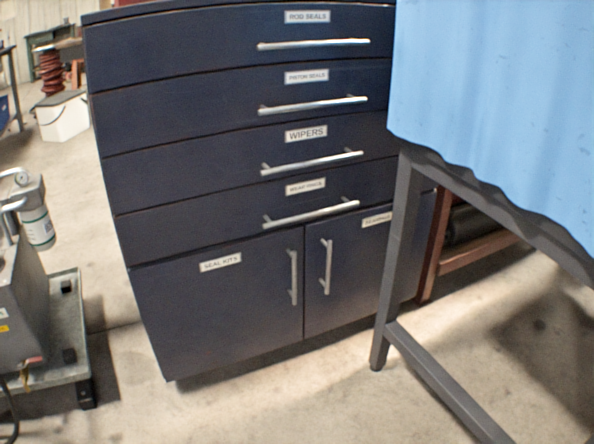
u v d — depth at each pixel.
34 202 0.942
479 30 0.551
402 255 0.968
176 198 0.822
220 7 0.667
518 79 0.518
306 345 1.304
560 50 0.427
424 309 1.439
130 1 0.739
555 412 1.007
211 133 0.789
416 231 1.216
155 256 0.863
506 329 1.333
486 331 1.332
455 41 0.609
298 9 0.733
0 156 2.770
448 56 0.635
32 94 4.760
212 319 1.025
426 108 0.716
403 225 0.917
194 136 0.776
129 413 1.040
